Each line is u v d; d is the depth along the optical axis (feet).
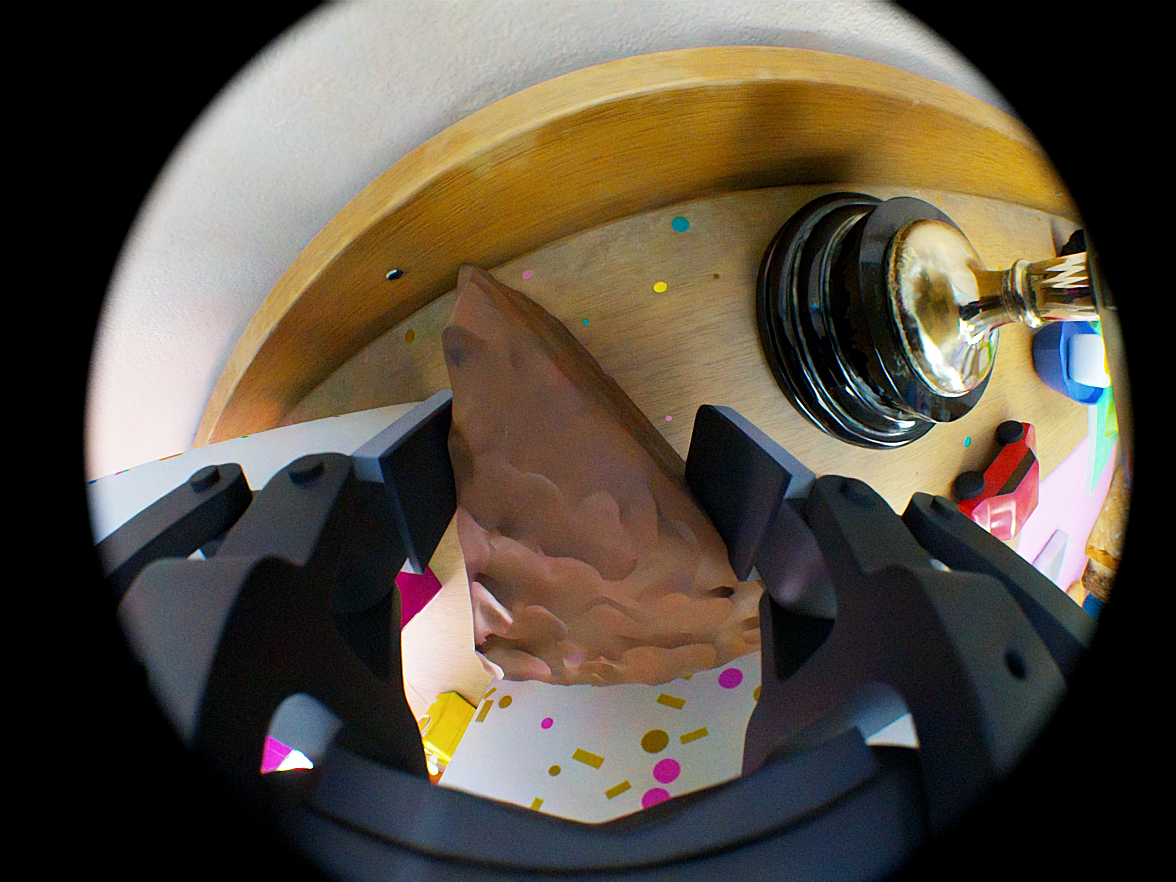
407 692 0.631
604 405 0.173
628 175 0.233
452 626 0.503
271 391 0.325
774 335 0.292
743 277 0.320
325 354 0.339
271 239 0.179
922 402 0.193
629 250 0.330
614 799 0.167
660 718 0.251
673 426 0.370
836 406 0.280
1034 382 0.241
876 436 0.278
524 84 0.165
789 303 0.265
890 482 0.343
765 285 0.292
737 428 0.184
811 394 0.283
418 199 0.171
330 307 0.244
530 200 0.234
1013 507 0.206
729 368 0.346
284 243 0.200
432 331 0.381
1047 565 0.248
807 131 0.165
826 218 0.227
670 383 0.359
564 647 0.203
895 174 0.211
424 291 0.329
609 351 0.360
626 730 0.248
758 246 0.308
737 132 0.177
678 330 0.345
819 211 0.234
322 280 0.195
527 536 0.172
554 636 0.203
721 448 0.198
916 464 0.331
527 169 0.188
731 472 0.182
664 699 0.275
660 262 0.329
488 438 0.165
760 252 0.309
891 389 0.201
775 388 0.344
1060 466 0.243
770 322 0.301
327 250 0.175
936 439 0.317
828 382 0.268
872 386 0.228
